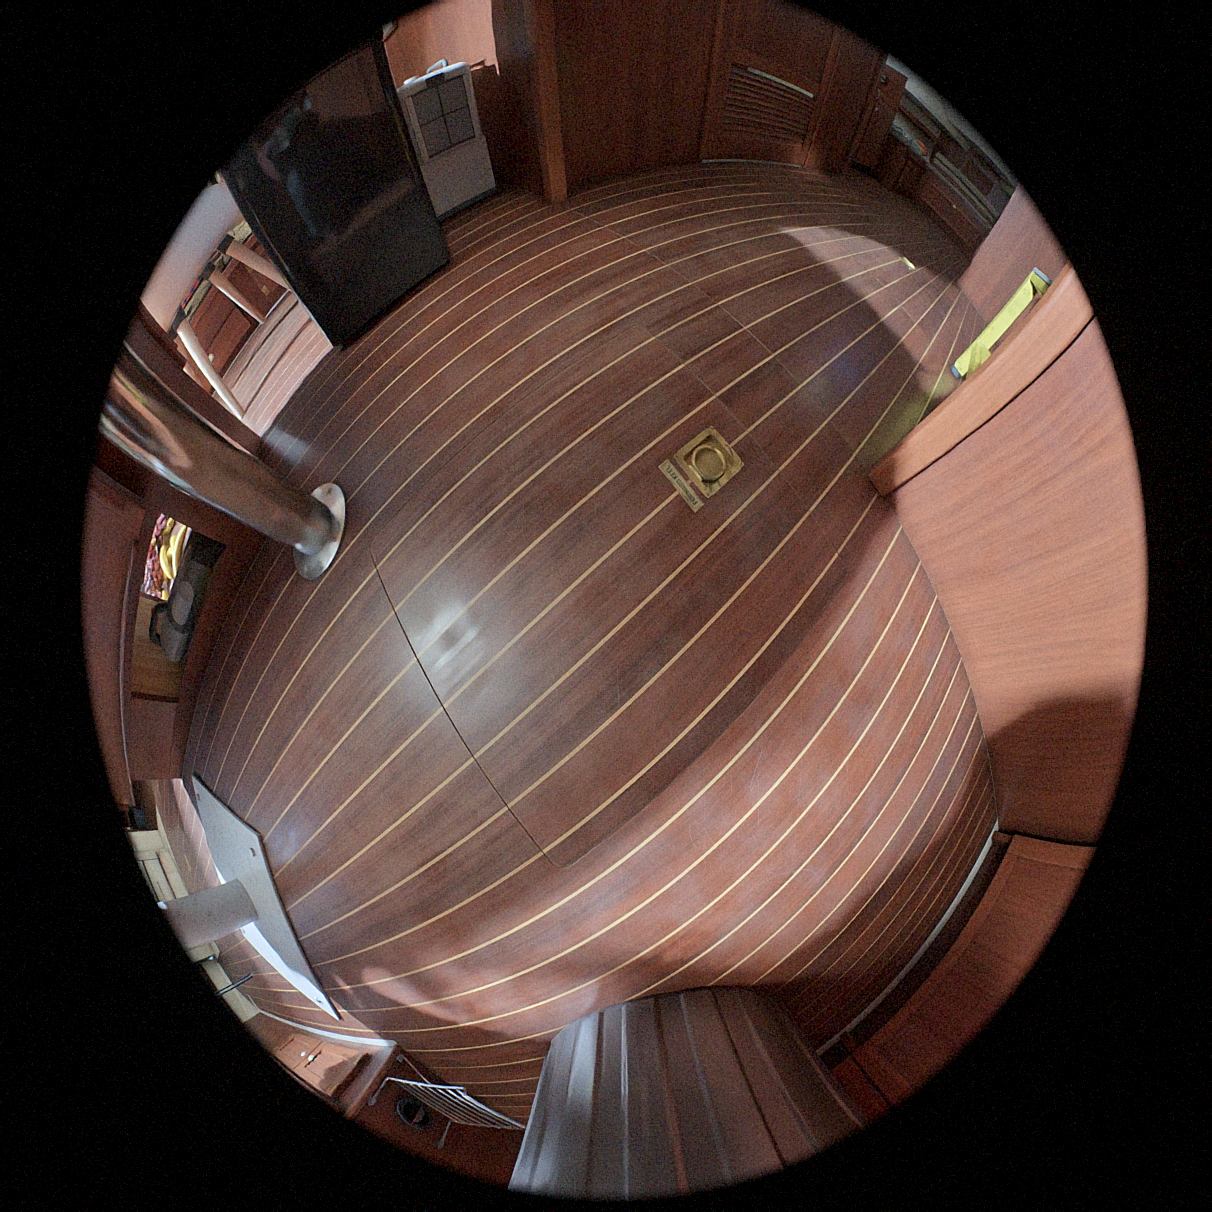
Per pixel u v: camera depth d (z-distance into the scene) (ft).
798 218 1.853
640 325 1.476
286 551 1.270
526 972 0.946
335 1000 0.690
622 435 1.354
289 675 1.157
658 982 0.943
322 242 0.796
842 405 1.419
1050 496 0.399
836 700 1.169
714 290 1.544
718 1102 0.267
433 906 0.996
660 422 1.367
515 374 1.415
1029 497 0.516
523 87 0.811
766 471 1.335
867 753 1.124
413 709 1.158
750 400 1.399
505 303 1.515
